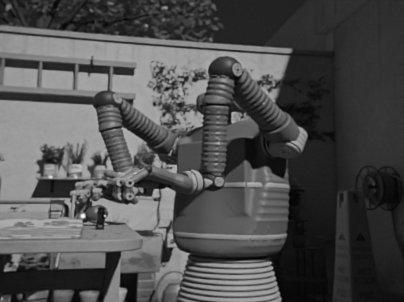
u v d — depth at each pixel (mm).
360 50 3970
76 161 3741
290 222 4103
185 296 1828
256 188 1809
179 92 4105
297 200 4147
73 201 1361
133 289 3775
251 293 1763
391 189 3305
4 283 1243
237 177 1822
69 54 3979
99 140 3910
